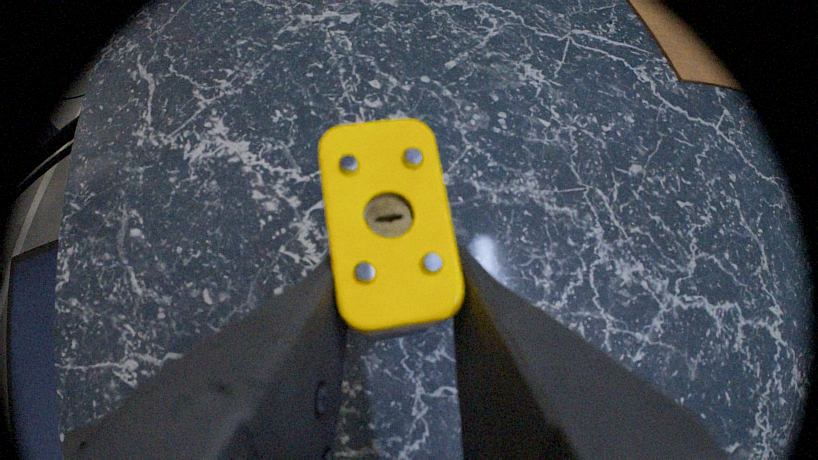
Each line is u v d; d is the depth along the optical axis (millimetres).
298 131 207
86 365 175
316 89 214
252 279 188
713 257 203
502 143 211
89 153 201
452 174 205
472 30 230
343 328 97
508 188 205
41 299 1053
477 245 197
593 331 190
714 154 220
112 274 185
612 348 188
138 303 183
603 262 198
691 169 215
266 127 207
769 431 182
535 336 60
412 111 213
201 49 219
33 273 1070
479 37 229
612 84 226
